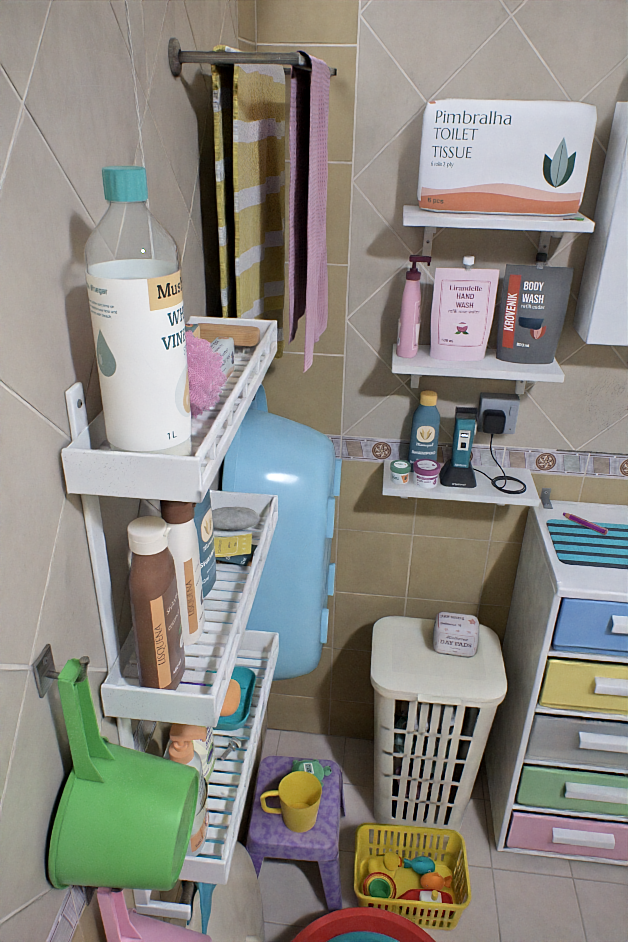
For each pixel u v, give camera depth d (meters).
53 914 0.705
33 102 0.559
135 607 0.735
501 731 1.908
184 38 0.927
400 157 1.432
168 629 0.763
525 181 1.324
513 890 1.806
